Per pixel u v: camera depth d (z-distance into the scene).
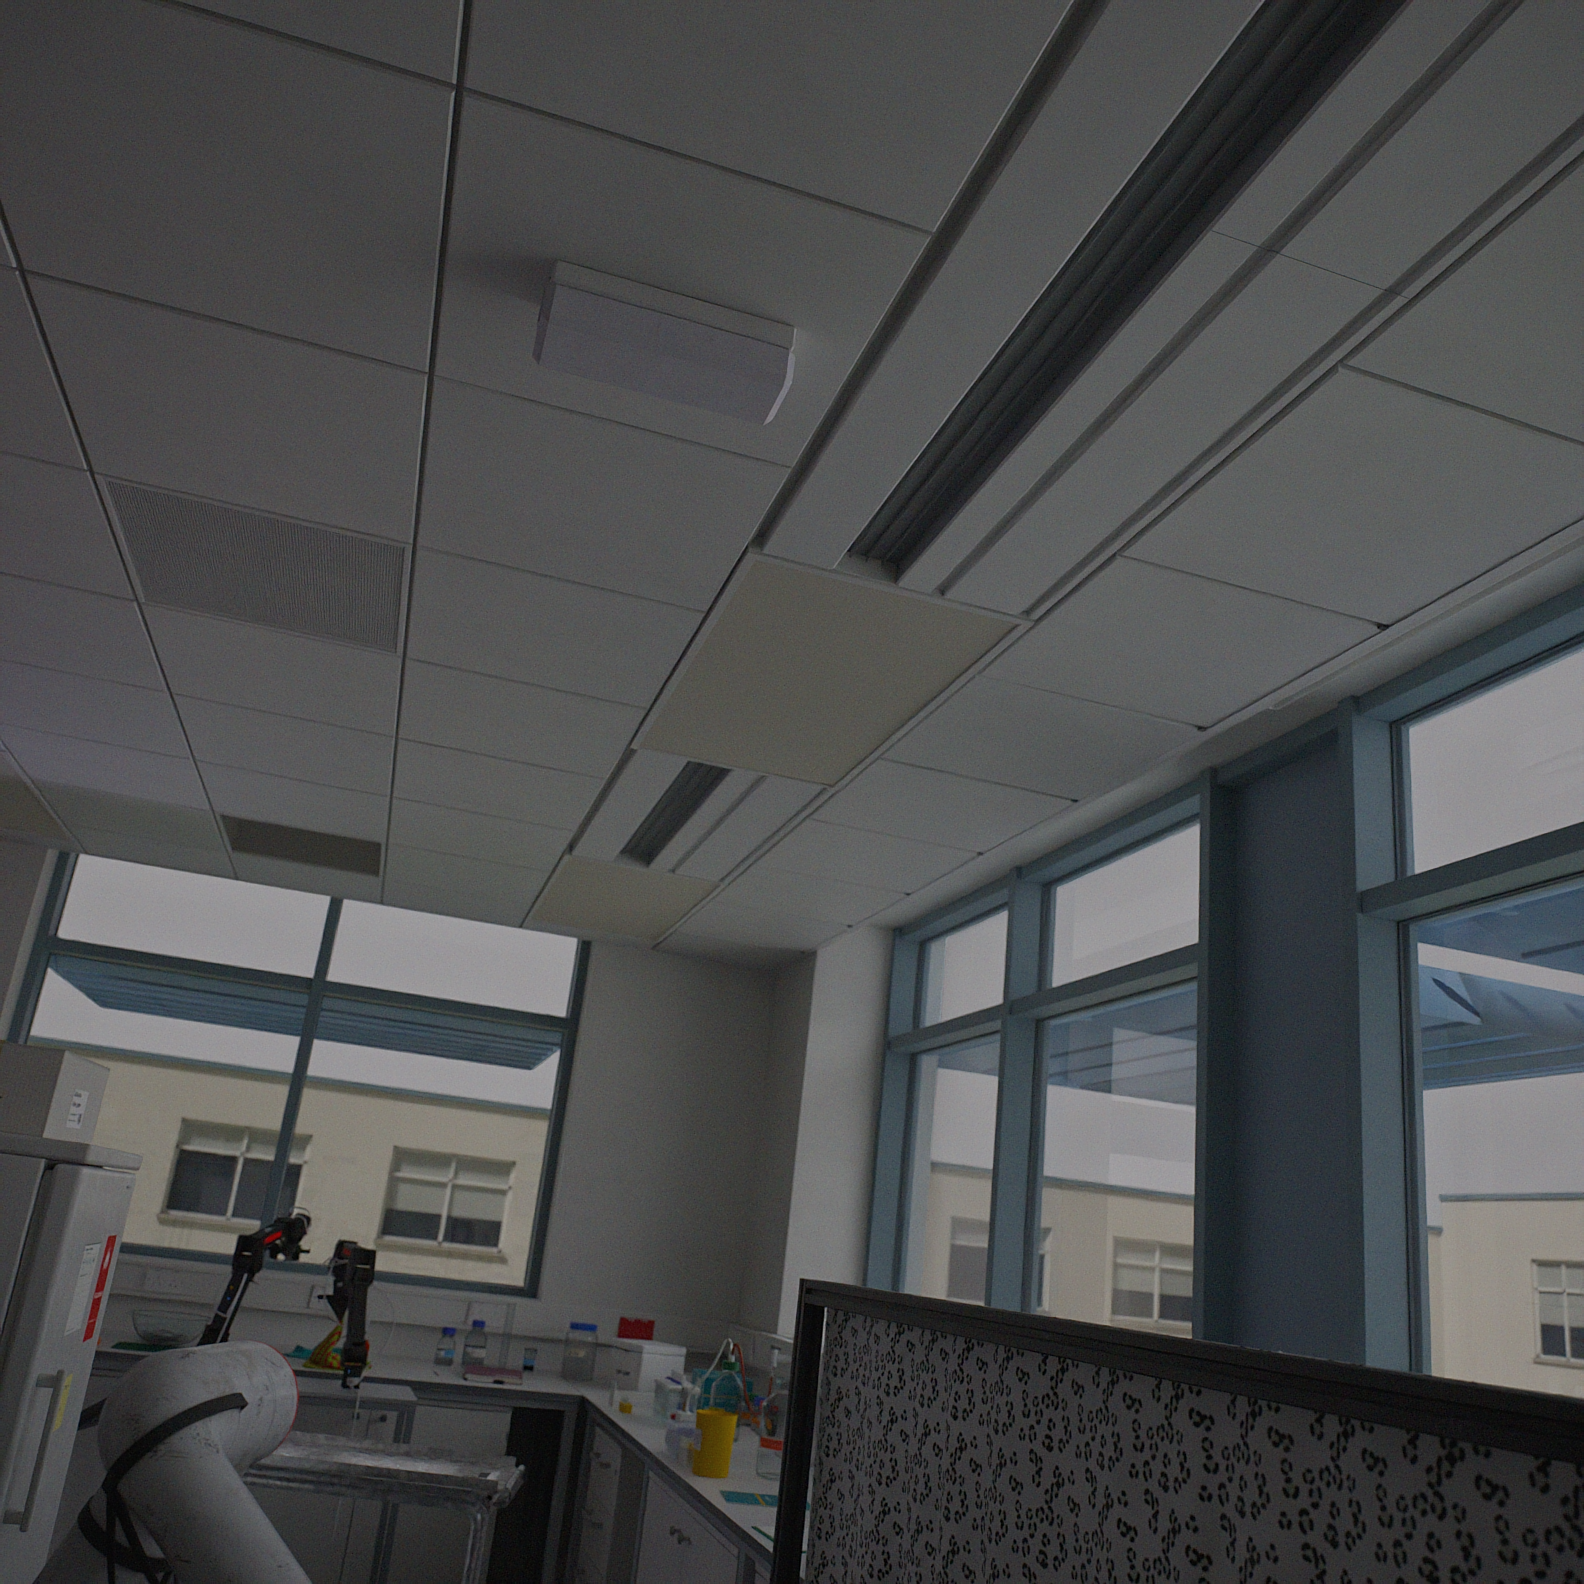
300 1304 5.305
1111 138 1.530
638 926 5.729
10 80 1.618
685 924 5.588
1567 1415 0.898
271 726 3.790
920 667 2.954
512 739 3.676
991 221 1.674
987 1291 4.379
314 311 1.991
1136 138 1.526
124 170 1.748
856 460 2.212
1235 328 1.809
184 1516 1.077
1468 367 1.829
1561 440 1.958
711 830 4.328
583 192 1.703
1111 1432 1.490
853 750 3.478
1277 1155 3.248
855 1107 5.631
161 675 3.507
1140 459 2.121
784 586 2.664
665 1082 6.022
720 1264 5.873
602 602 2.813
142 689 3.620
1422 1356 2.762
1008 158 1.578
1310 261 1.676
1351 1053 2.943
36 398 2.295
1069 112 1.503
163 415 2.305
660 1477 3.758
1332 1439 1.180
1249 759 3.572
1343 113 1.460
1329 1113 3.099
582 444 2.257
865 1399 2.173
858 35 1.437
